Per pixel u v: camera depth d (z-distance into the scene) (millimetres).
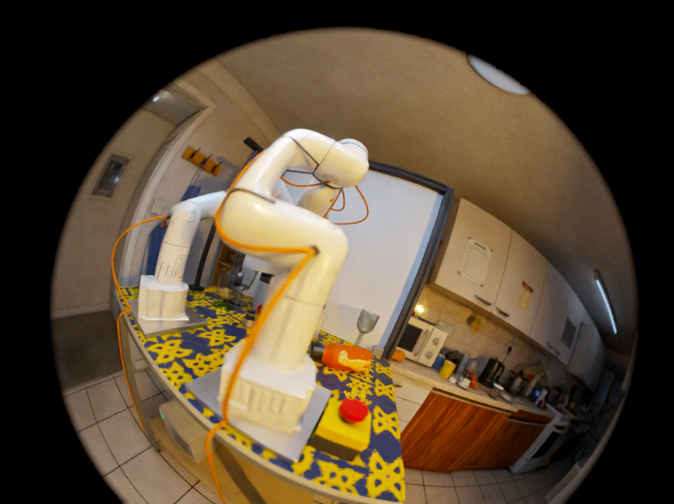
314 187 351
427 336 993
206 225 1066
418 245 689
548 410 841
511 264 955
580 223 334
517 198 737
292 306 207
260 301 678
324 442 203
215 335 378
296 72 280
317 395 320
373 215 706
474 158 674
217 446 565
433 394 915
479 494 669
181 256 288
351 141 254
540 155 247
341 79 359
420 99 396
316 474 164
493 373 1062
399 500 141
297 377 227
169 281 281
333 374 453
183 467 432
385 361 702
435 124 557
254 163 157
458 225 1010
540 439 761
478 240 994
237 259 793
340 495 148
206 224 1061
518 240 914
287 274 211
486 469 986
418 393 929
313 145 205
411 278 709
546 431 745
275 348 215
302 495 512
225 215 150
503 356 1304
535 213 711
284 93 488
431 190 645
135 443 301
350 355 462
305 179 736
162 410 402
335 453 203
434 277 1130
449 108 374
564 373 1088
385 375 565
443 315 1388
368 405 368
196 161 622
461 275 1048
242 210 151
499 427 842
